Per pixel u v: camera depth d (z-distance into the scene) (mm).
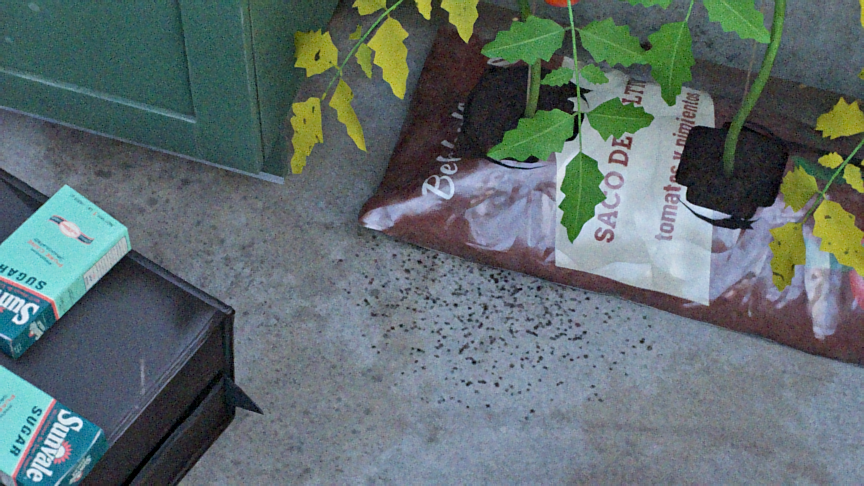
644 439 2450
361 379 2489
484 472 2426
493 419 2462
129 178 2639
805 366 2504
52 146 2664
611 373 2497
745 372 2499
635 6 2704
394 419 2461
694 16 2686
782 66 2711
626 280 2516
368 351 2510
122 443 2248
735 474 2427
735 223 2481
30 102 2544
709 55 2735
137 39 2390
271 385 2484
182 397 2321
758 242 2483
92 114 2523
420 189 2540
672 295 2516
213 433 2444
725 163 2503
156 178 2639
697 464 2434
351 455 2436
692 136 2557
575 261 2525
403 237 2555
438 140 2599
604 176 2281
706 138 2555
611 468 2430
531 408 2471
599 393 2482
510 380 2490
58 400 2242
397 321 2532
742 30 2053
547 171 2521
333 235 2596
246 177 2641
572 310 2541
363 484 2416
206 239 2592
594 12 2737
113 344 2277
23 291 2263
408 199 2538
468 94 2640
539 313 2540
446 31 2738
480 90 2591
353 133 2384
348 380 2488
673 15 2696
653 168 2517
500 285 2560
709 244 2497
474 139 2552
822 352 2495
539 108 2577
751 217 2494
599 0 2716
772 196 2513
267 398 2475
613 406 2473
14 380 2204
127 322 2291
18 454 2160
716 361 2506
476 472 2426
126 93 2481
